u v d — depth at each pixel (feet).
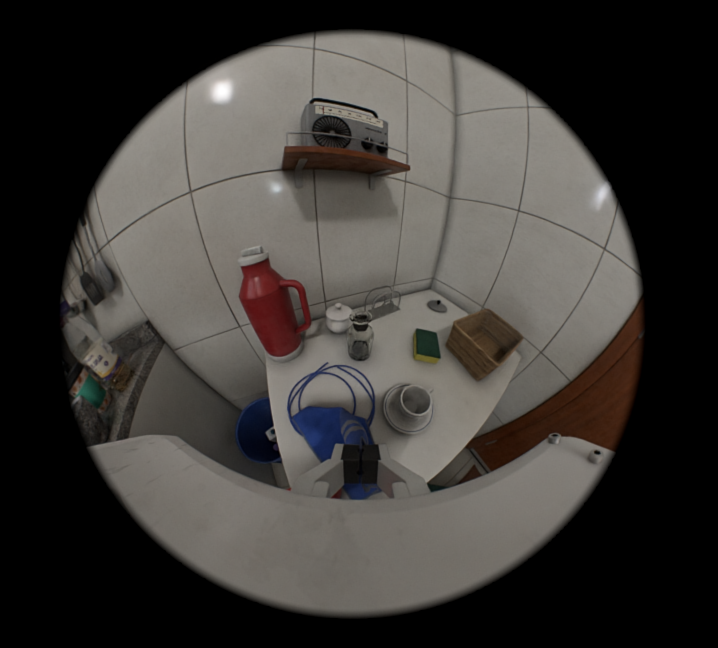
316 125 0.460
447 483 1.682
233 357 1.493
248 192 0.736
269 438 2.028
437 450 0.685
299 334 1.279
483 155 0.749
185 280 0.819
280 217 0.974
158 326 0.809
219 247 0.861
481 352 0.937
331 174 0.906
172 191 0.394
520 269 1.034
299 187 0.884
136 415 0.333
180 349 1.063
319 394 1.034
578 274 0.436
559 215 0.417
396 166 0.752
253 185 0.720
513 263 1.091
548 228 0.582
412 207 1.382
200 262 0.830
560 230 0.473
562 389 0.657
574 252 0.415
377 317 1.726
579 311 0.490
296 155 0.542
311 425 0.821
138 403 0.394
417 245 1.754
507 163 0.591
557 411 0.674
